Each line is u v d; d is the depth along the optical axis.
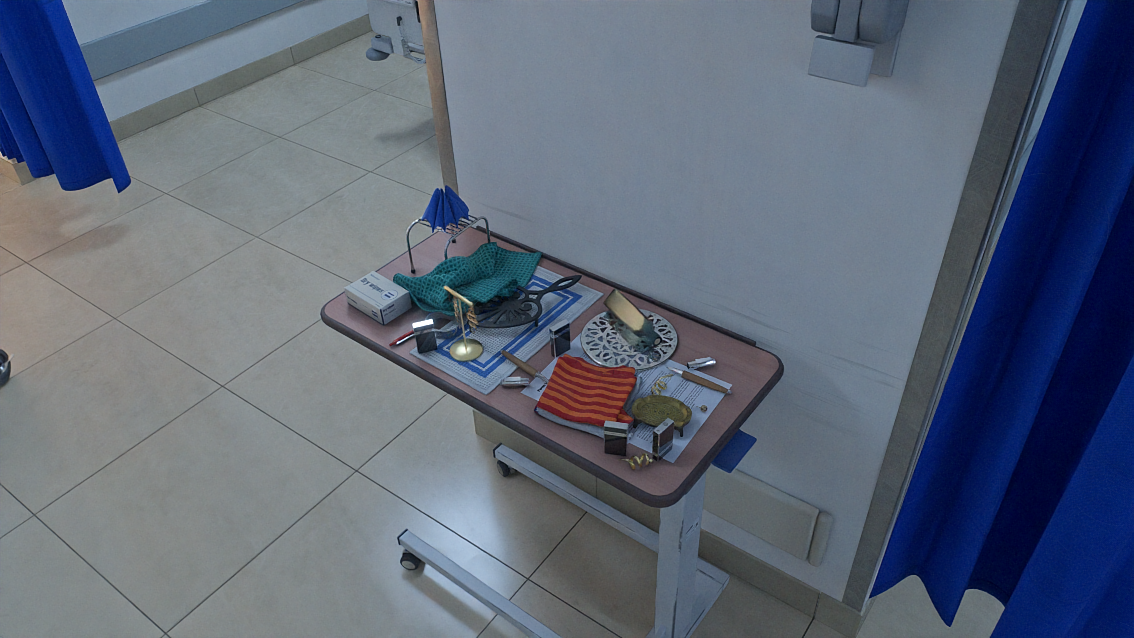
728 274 1.574
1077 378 1.415
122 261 3.205
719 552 2.039
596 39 1.473
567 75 1.553
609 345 1.555
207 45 4.178
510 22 1.568
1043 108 2.686
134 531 2.226
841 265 1.417
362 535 2.188
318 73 4.514
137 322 2.913
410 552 2.081
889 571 1.736
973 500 1.565
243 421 2.524
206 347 2.795
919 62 1.169
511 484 2.299
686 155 1.488
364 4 4.863
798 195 1.395
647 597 2.018
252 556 2.151
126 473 2.383
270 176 3.669
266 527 2.219
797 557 1.847
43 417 2.569
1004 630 1.570
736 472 1.837
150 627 2.006
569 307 1.650
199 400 2.601
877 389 1.508
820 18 1.124
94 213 3.485
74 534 2.226
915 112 1.209
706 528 2.033
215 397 2.609
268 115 4.140
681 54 1.387
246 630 1.991
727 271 1.572
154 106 4.061
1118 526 1.304
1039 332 1.330
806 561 1.875
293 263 3.152
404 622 1.991
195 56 4.148
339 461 2.387
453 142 1.842
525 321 1.581
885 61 1.184
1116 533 1.314
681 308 1.694
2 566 2.156
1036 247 1.318
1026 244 1.296
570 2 1.464
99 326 2.904
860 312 1.444
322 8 4.643
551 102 1.612
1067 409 1.455
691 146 1.472
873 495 1.647
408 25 3.389
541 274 1.737
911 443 1.524
